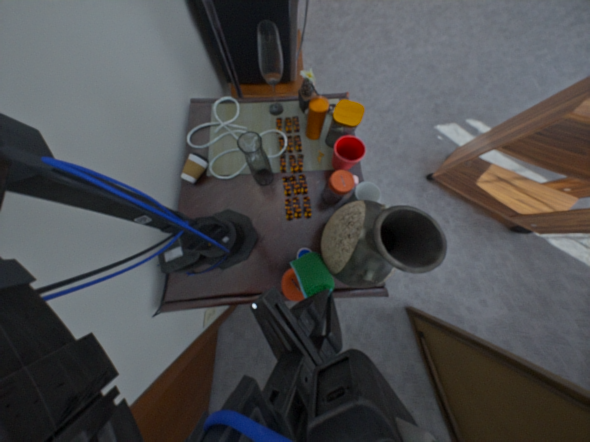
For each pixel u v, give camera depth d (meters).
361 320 1.114
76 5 0.405
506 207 1.235
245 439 0.101
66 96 0.352
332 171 0.581
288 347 0.151
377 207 0.326
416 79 1.691
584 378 1.082
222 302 0.467
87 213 0.352
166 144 0.563
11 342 0.090
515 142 0.992
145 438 0.633
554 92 1.593
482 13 1.857
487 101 1.598
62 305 0.325
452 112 1.579
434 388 1.027
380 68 1.739
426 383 1.040
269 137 0.620
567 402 0.666
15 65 0.313
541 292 1.181
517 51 1.722
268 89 1.065
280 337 0.153
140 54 0.519
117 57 0.454
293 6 0.774
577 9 1.794
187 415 0.825
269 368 1.046
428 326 1.023
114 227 0.393
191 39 0.807
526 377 0.706
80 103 0.367
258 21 0.807
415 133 1.527
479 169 1.318
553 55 1.689
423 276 1.191
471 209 1.328
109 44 0.444
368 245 0.283
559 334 1.126
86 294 0.350
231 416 0.106
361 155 0.504
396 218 0.256
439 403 1.013
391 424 0.072
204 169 0.561
